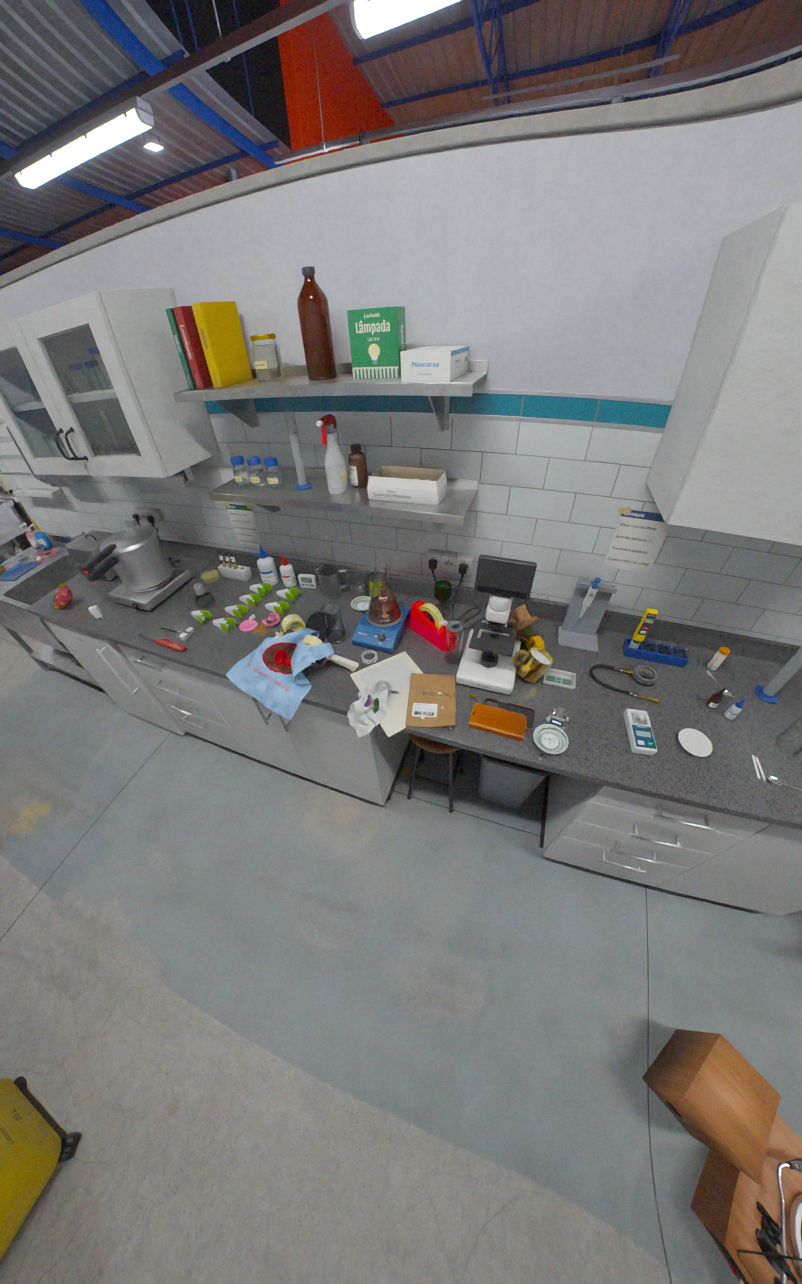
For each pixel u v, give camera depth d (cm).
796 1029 99.8
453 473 117.8
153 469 120.6
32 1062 100.8
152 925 138.0
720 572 107.6
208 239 92.7
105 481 177.8
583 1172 82.8
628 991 115.9
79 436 122.0
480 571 97.0
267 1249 75.9
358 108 556.9
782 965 113.8
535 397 95.8
